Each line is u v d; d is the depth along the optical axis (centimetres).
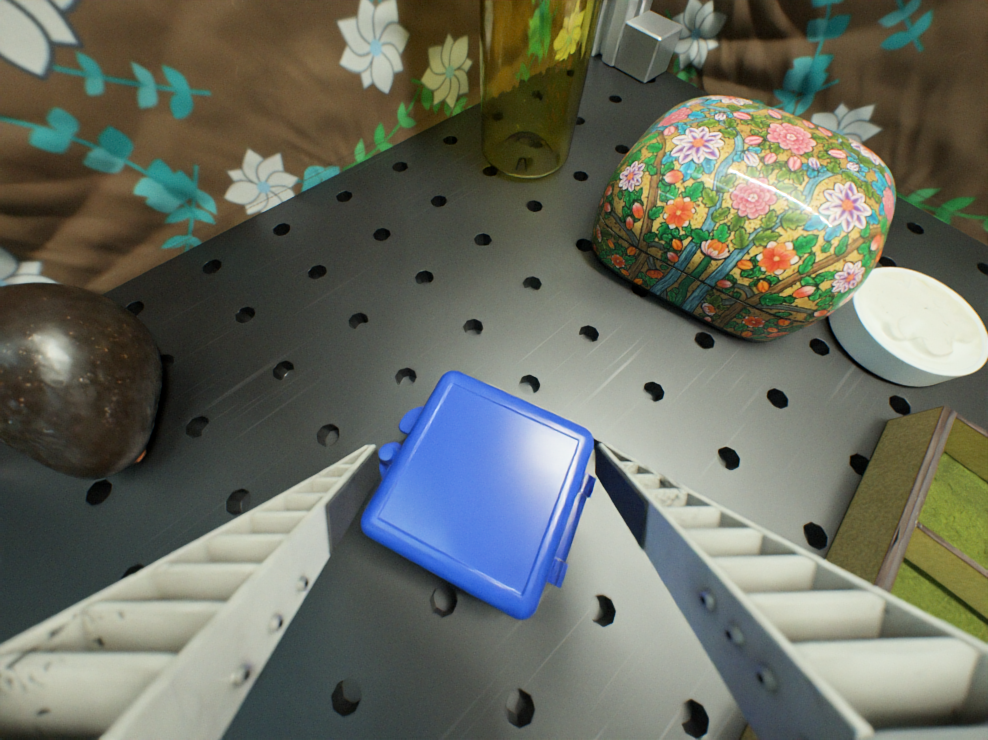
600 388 20.4
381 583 16.2
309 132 24.2
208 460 18.4
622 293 23.2
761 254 17.2
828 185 16.0
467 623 15.6
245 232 24.9
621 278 23.7
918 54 22.9
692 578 8.0
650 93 32.9
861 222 15.8
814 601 6.5
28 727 5.4
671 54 33.0
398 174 27.7
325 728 14.1
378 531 12.0
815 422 19.7
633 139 30.0
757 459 18.8
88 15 15.0
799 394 20.4
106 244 20.9
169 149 19.9
